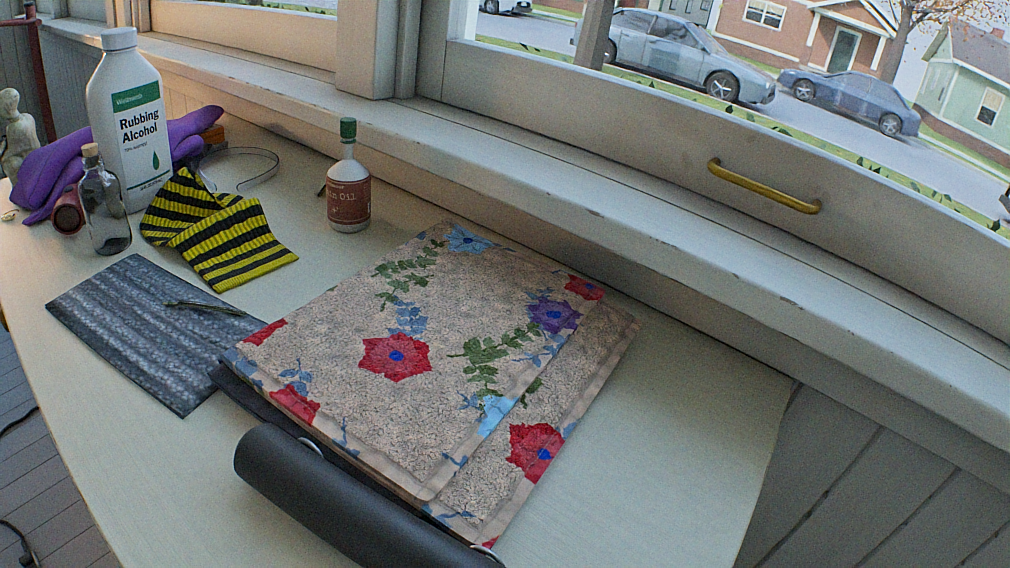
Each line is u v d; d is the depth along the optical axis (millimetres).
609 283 449
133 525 213
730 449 319
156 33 878
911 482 357
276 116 645
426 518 242
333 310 342
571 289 405
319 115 496
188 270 393
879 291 337
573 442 310
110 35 358
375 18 472
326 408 273
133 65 388
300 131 625
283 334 314
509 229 491
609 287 461
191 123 557
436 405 288
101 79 369
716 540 261
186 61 644
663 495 284
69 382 274
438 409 286
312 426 263
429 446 264
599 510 272
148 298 352
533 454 283
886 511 381
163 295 358
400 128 456
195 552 212
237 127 686
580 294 401
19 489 827
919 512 361
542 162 429
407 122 473
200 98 763
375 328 334
